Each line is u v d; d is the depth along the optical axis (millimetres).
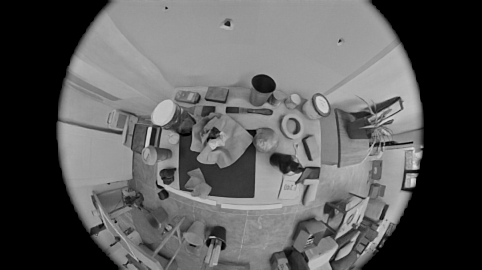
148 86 382
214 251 495
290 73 279
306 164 322
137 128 569
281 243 749
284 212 894
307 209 880
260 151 309
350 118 378
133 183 915
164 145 337
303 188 300
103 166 426
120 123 777
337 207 647
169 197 922
